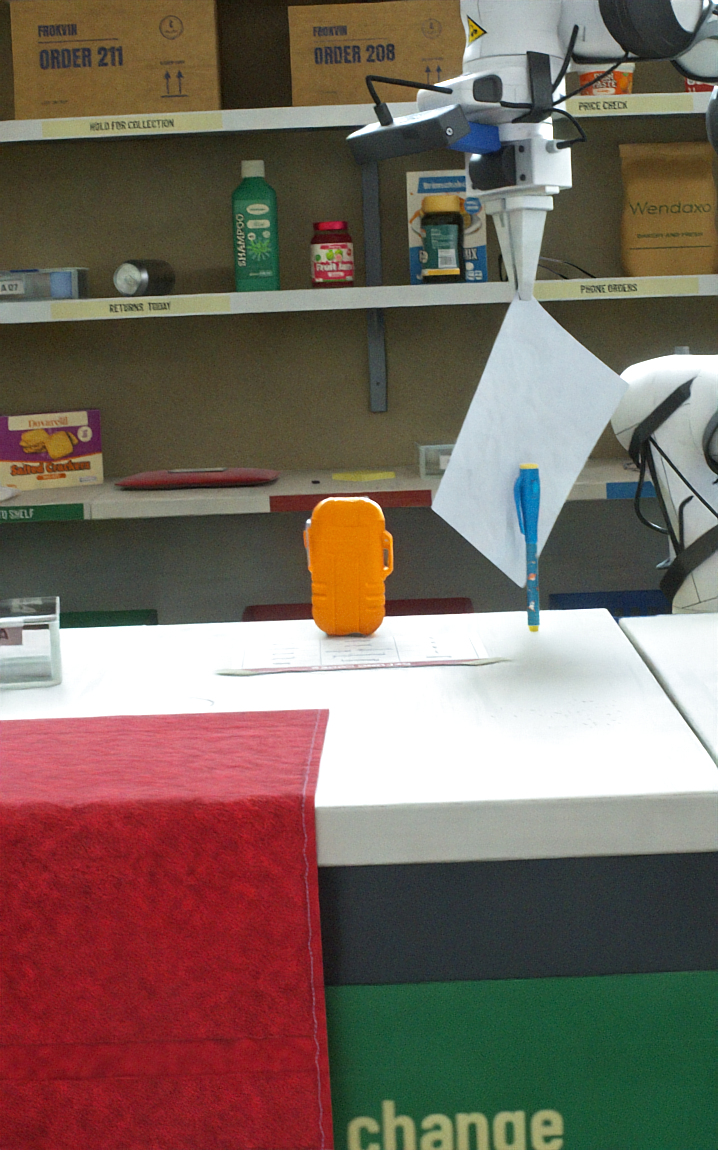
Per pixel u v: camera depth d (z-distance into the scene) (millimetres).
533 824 1274
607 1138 1324
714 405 2071
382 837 1276
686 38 1830
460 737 1453
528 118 1809
